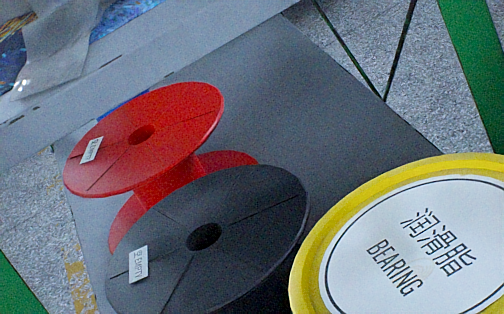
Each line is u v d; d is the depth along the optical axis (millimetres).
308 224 1069
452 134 2008
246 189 952
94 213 1302
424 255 382
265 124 1293
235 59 1501
